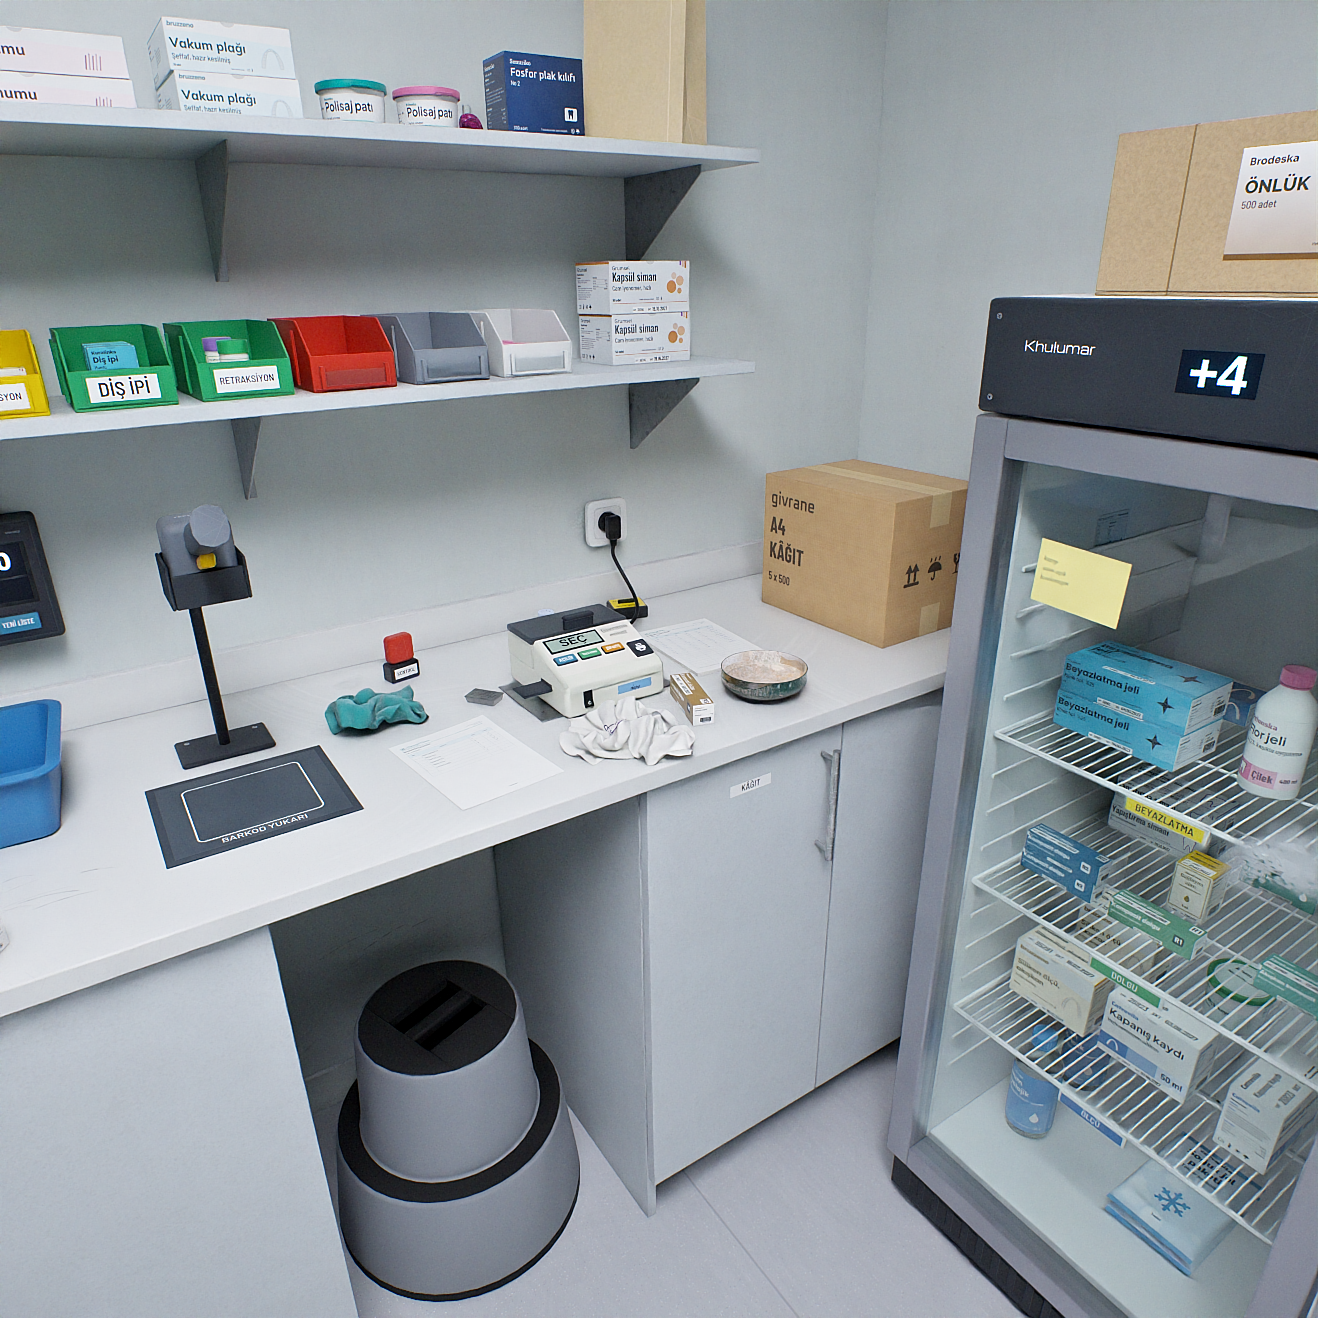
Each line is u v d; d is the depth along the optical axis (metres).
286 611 1.452
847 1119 1.745
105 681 1.322
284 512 1.402
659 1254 1.507
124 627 1.330
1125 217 0.972
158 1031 0.945
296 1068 1.053
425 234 1.384
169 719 1.347
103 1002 0.903
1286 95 1.220
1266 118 0.849
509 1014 1.471
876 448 1.978
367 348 1.257
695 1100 1.497
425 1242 1.402
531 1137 1.488
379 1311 1.428
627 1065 1.484
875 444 1.978
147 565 1.321
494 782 1.160
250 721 1.336
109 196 1.158
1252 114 1.258
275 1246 1.119
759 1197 1.599
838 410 1.954
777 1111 1.765
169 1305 1.061
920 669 1.467
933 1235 1.527
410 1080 1.358
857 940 1.606
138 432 1.261
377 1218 1.414
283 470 1.381
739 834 1.344
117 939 0.891
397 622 1.540
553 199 1.473
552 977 1.690
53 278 1.154
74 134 0.967
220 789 1.151
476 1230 1.410
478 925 1.867
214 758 1.219
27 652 1.272
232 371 1.085
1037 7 1.470
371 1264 1.455
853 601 1.579
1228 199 0.891
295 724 1.324
